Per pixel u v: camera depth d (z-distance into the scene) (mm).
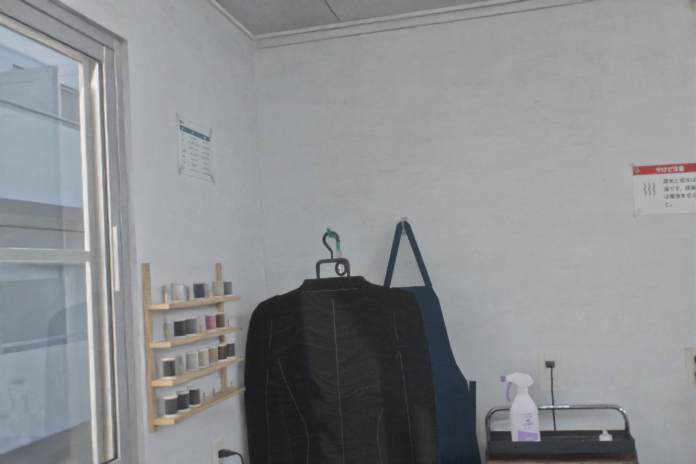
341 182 2361
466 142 2272
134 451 1546
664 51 2146
